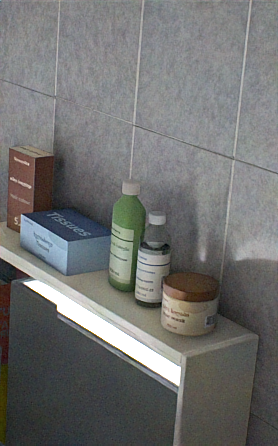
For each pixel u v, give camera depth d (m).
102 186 1.754
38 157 1.780
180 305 1.439
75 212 1.797
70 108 1.802
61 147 1.845
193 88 1.518
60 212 1.790
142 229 1.577
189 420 1.430
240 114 1.443
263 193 1.426
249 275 1.475
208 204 1.528
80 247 1.653
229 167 1.478
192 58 1.510
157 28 1.568
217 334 1.467
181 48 1.528
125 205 1.567
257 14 1.386
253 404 1.508
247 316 1.491
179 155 1.568
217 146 1.492
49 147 1.879
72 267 1.656
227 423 1.489
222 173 1.492
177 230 1.599
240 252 1.484
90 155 1.771
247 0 1.398
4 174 2.035
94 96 1.736
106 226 1.762
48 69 1.843
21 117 1.948
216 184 1.507
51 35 1.819
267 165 1.412
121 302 1.561
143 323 1.487
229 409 1.482
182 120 1.550
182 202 1.579
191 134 1.537
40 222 1.724
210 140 1.503
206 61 1.485
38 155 1.792
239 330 1.488
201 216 1.546
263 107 1.402
